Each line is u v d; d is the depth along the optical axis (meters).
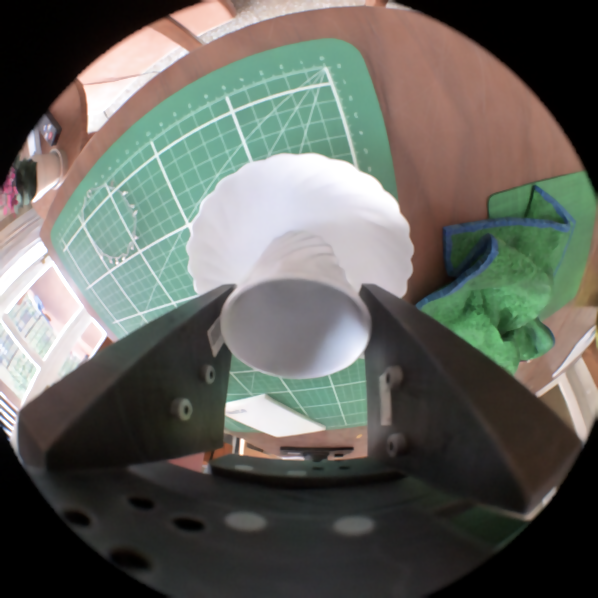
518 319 0.114
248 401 0.248
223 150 0.085
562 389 0.839
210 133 0.078
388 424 0.051
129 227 0.110
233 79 0.058
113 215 0.103
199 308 0.064
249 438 0.417
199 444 0.054
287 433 0.332
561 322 0.158
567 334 0.180
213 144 0.082
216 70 0.053
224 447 1.541
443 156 0.079
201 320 0.064
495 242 0.073
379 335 0.068
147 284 0.142
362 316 0.073
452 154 0.077
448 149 0.076
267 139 0.082
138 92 0.052
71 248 0.115
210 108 0.069
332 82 0.060
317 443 0.419
